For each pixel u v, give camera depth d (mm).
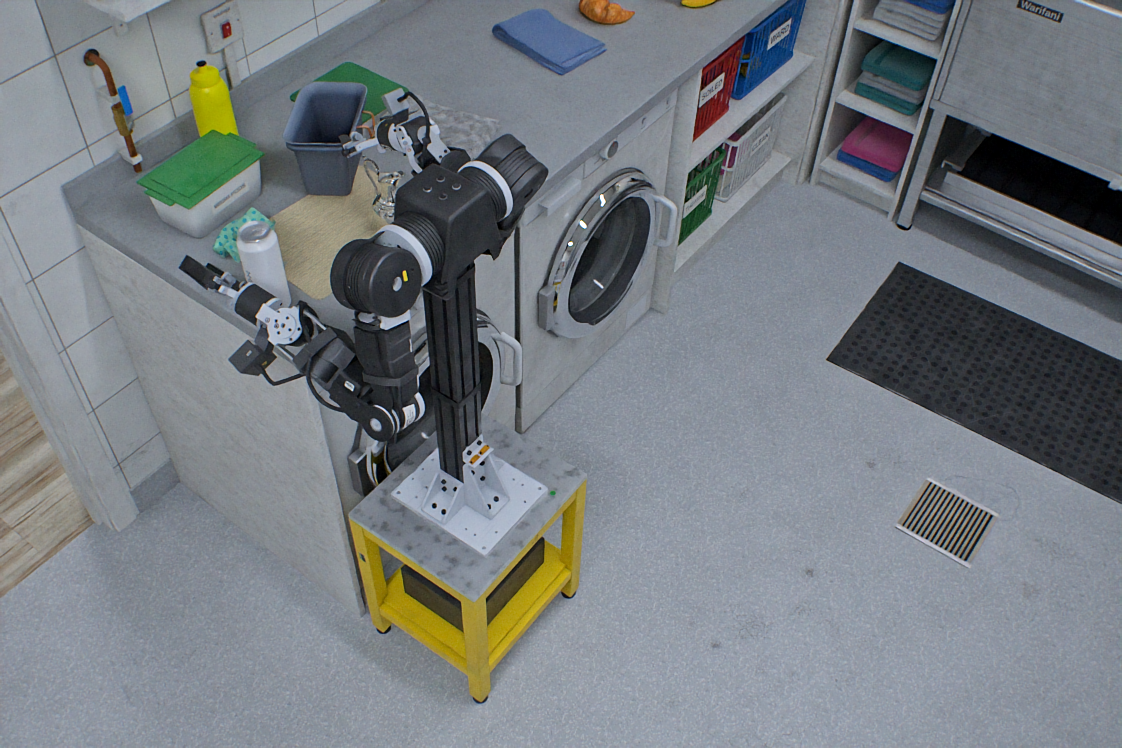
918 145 3279
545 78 2383
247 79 2254
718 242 3392
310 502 2227
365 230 2032
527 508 2134
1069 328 3180
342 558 2320
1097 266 3134
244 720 2333
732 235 3415
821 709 2379
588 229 2475
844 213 3501
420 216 1578
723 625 2512
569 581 2481
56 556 2591
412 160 1804
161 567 2579
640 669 2435
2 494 2706
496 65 2413
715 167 3130
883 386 3004
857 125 3664
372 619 2446
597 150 2262
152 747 2287
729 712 2371
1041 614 2545
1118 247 3125
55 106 1929
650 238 2793
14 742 2284
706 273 3297
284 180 2130
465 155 1837
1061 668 2453
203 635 2464
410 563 2095
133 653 2430
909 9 3053
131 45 1998
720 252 3361
